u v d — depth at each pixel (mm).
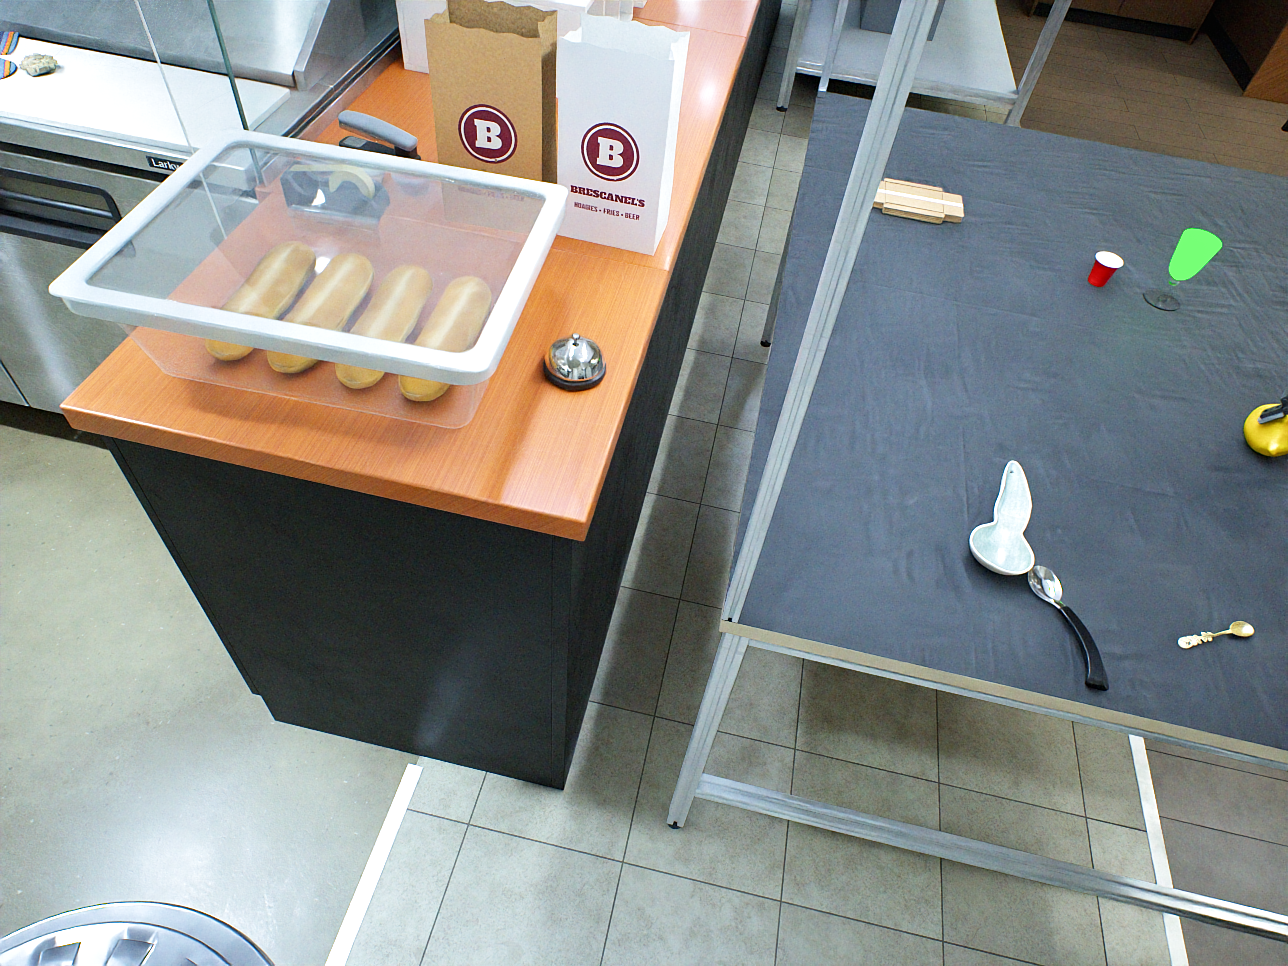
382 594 1225
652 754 1724
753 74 3081
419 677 1408
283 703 1619
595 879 1557
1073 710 1019
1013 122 3573
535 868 1560
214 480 1093
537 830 1605
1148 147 3811
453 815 1609
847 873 1605
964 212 1738
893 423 1297
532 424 1060
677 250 1372
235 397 1043
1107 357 1457
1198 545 1188
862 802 1698
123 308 908
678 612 1955
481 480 992
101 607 1828
